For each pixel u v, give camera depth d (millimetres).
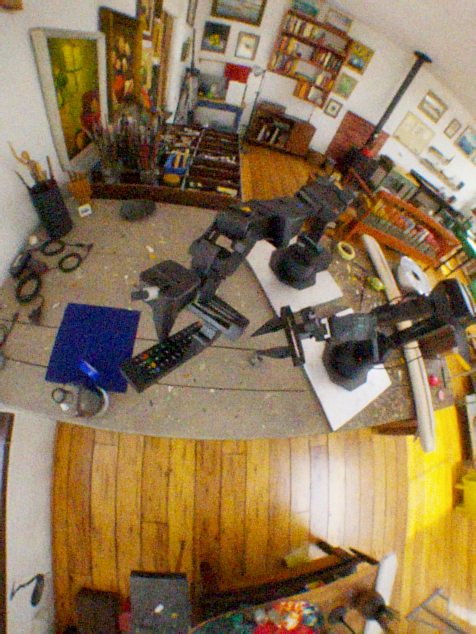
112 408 488
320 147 3319
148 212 805
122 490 921
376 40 1310
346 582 468
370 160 2844
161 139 1068
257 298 735
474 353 2283
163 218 816
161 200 878
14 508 481
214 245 237
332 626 353
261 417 563
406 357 766
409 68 1506
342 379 644
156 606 434
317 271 838
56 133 564
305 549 903
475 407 1558
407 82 1560
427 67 1336
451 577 744
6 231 525
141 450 1053
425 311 346
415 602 652
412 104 2028
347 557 701
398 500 1141
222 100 2396
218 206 917
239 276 760
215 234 268
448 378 812
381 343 536
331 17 1186
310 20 1238
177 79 1906
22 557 406
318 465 1205
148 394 527
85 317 572
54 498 778
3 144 364
